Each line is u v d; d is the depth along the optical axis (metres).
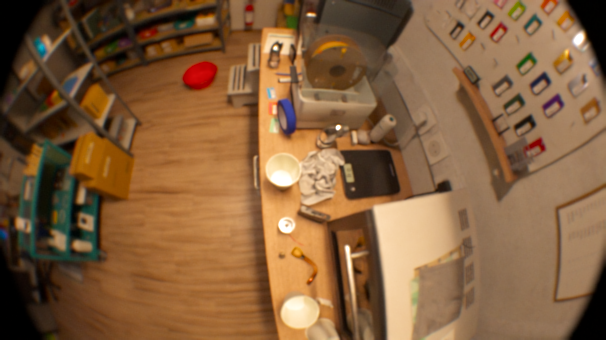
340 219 0.407
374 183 0.586
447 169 0.441
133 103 1.459
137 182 1.222
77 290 0.593
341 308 0.404
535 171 0.186
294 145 0.601
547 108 0.127
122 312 0.758
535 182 0.186
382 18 0.488
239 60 1.901
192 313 0.974
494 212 0.301
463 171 0.408
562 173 0.111
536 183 0.183
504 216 0.269
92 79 1.296
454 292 0.255
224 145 1.500
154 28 1.271
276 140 0.596
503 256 0.250
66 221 0.507
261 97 0.648
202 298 1.043
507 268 0.228
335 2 0.436
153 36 1.345
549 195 0.145
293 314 0.396
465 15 0.254
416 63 0.525
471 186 0.380
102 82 1.458
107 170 0.897
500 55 0.210
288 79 0.683
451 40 0.341
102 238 0.948
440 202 0.326
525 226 0.203
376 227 0.287
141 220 1.129
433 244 0.290
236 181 1.415
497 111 0.268
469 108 0.361
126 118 1.385
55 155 0.604
